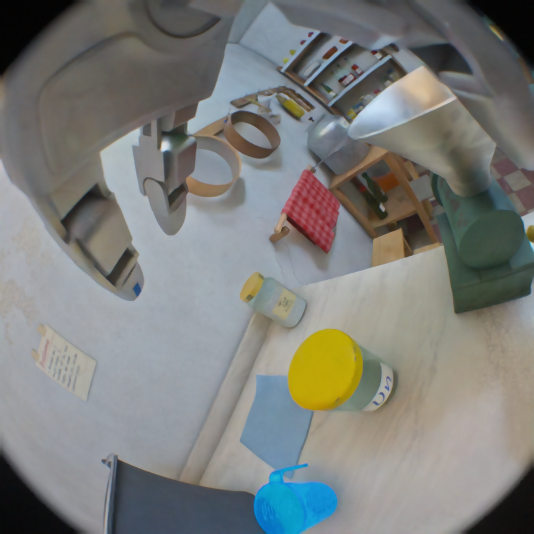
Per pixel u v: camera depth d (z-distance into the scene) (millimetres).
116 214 51
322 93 1569
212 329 483
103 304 340
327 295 429
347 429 195
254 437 303
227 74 841
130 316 374
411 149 82
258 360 491
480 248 100
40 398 135
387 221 999
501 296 106
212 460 326
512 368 62
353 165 837
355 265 931
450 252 159
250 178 690
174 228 121
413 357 192
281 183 778
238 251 587
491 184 78
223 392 427
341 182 887
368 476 116
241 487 211
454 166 76
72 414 187
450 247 161
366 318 302
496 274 96
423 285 238
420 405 141
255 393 399
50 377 186
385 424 160
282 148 862
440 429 99
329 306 401
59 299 265
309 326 415
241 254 590
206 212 558
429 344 182
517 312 84
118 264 77
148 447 275
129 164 439
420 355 185
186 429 354
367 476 116
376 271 343
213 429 375
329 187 962
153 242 449
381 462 121
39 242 242
